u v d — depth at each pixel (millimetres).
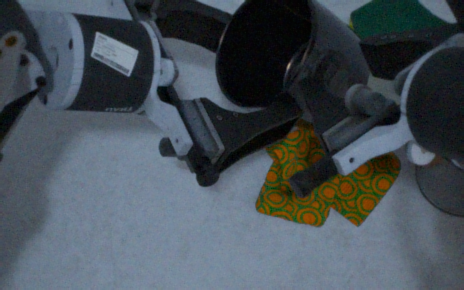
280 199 643
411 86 404
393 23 692
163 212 652
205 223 647
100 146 679
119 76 460
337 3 734
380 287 620
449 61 392
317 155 640
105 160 673
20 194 662
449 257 629
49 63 471
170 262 634
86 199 659
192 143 464
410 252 632
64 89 450
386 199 651
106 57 453
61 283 629
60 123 689
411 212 646
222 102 693
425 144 408
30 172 670
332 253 633
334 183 654
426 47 471
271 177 659
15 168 672
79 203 657
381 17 694
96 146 679
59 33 456
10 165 674
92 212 654
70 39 446
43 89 473
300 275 626
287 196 646
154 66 472
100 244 642
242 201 654
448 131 381
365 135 417
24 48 418
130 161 672
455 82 378
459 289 618
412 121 405
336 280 624
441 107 382
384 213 646
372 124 421
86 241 643
